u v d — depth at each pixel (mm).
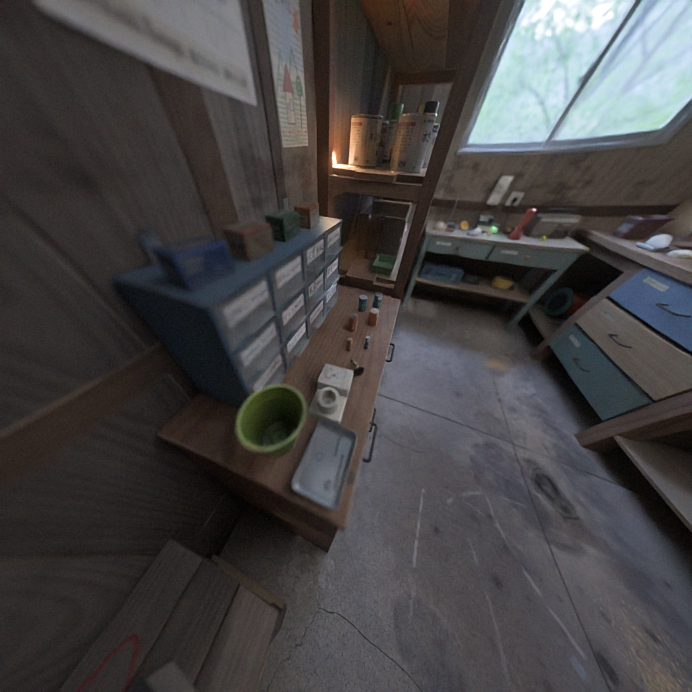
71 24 259
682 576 979
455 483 1082
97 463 369
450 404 1414
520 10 1416
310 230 551
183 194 368
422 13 790
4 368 264
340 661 737
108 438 369
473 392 1500
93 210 285
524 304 1904
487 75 1503
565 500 1088
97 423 347
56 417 307
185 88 344
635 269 1313
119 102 290
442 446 1208
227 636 483
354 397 518
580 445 1287
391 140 1085
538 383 1605
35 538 342
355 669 732
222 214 440
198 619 495
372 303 850
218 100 391
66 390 308
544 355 1740
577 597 887
